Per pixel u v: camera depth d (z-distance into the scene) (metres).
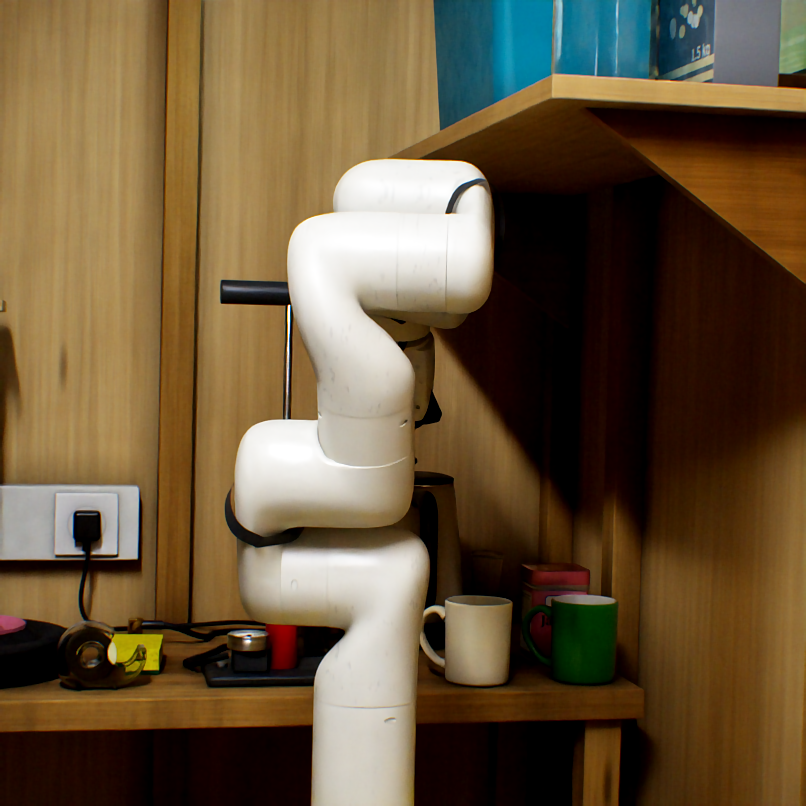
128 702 1.867
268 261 2.381
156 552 2.355
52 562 2.338
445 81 1.880
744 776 1.833
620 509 2.152
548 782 2.453
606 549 2.176
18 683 1.926
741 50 1.450
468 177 1.522
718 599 1.913
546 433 2.447
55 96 2.312
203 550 2.380
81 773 2.358
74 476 2.339
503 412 2.460
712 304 1.945
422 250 1.427
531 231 2.319
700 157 1.458
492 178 2.093
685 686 2.006
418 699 1.935
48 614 2.340
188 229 2.318
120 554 2.318
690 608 1.995
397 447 1.465
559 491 2.437
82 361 2.334
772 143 1.471
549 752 2.451
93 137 2.324
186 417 2.328
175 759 2.345
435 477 2.240
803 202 1.479
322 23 2.382
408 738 1.551
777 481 1.763
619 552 2.154
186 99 2.309
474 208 1.465
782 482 1.751
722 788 1.892
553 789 2.455
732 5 1.447
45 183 2.314
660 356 2.107
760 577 1.801
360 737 1.528
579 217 2.425
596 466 2.346
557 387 2.430
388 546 1.534
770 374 1.785
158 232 2.348
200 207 2.358
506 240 2.312
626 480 2.152
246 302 1.978
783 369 1.754
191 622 2.381
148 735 2.375
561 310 2.332
